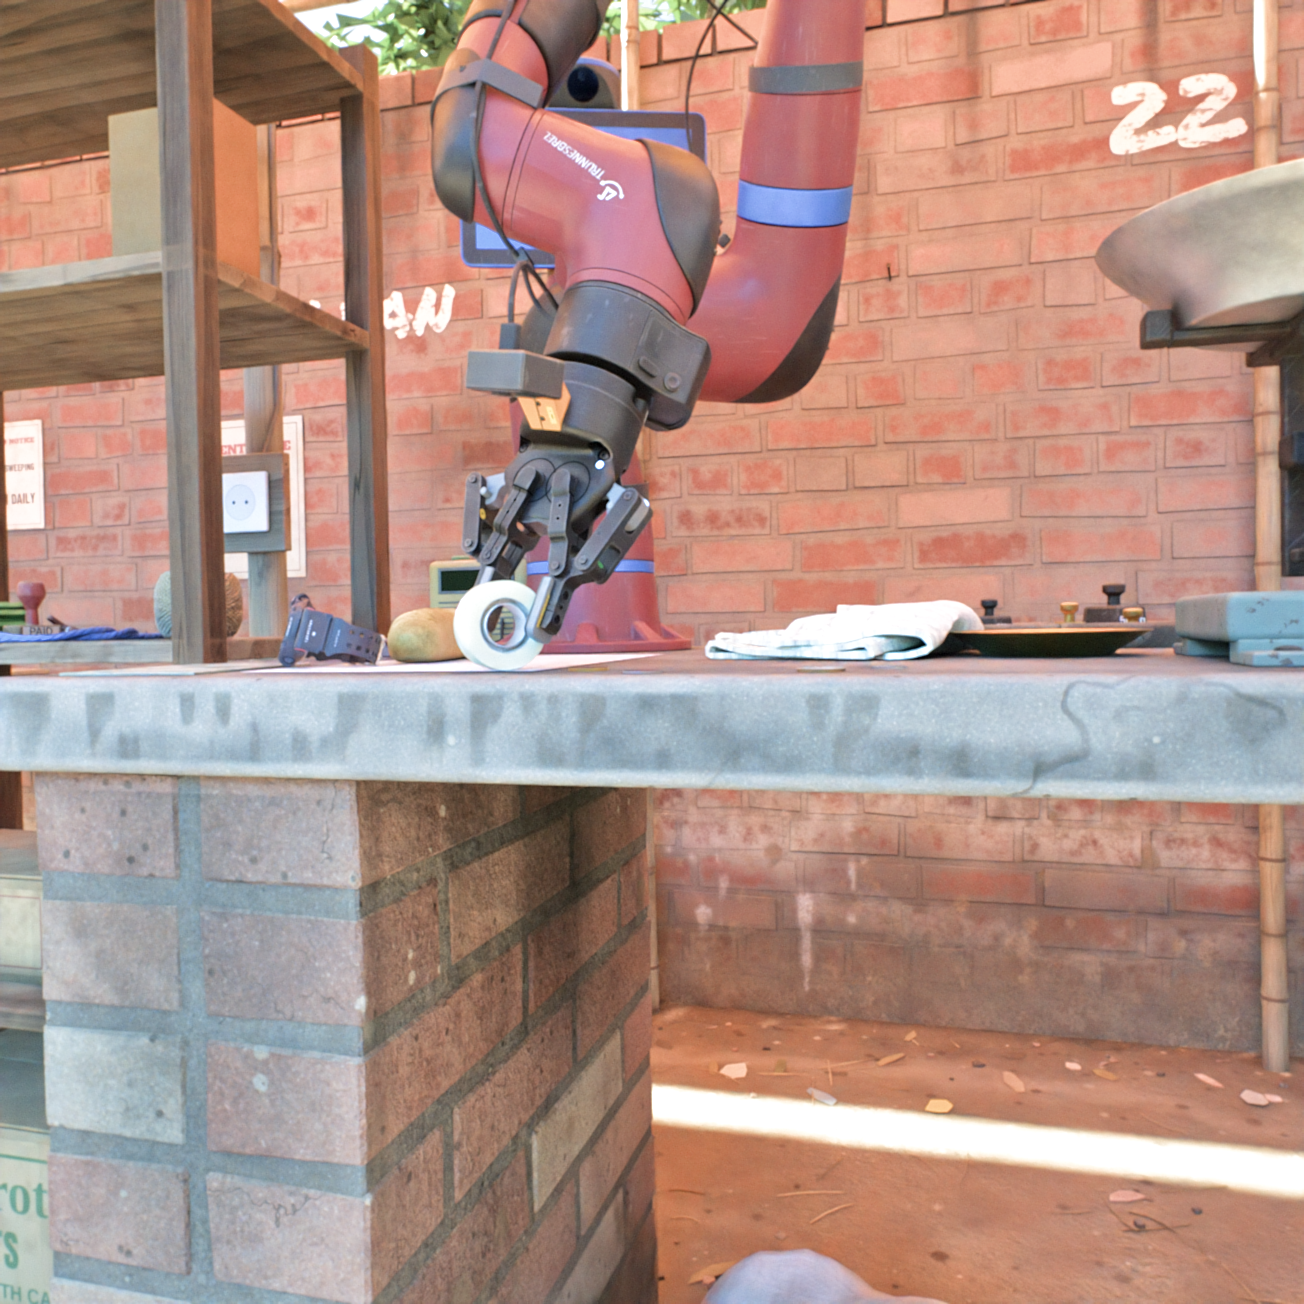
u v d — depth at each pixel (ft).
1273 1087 6.355
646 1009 4.076
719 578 7.737
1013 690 1.680
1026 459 7.133
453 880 2.535
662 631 3.673
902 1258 4.723
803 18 2.869
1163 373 6.897
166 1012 2.272
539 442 2.245
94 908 2.315
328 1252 2.166
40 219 9.333
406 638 2.572
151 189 3.605
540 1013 3.066
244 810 2.197
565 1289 3.222
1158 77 6.865
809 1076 6.624
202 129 3.209
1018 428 7.141
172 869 2.250
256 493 4.908
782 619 7.612
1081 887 7.094
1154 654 2.467
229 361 4.285
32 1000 3.500
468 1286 2.566
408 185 8.353
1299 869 6.739
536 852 3.031
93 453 9.234
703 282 2.334
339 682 2.022
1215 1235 4.856
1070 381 7.046
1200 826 6.897
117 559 9.198
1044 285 7.077
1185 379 6.855
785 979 7.654
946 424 7.267
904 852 7.419
